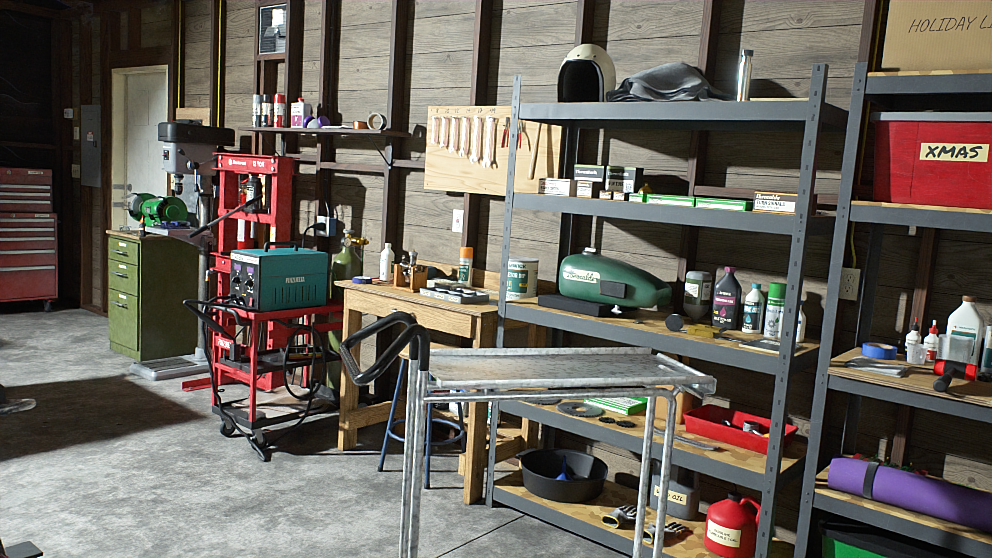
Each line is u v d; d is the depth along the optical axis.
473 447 3.328
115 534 2.893
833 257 2.395
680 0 3.245
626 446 2.902
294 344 5.103
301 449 3.880
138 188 6.357
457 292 3.587
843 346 2.916
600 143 3.533
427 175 4.089
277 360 4.012
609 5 3.460
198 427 4.095
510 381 1.898
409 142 4.312
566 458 3.537
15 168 6.368
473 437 3.320
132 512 3.079
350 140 4.626
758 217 2.533
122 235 5.315
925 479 2.314
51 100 6.993
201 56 5.606
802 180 2.434
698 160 3.161
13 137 6.798
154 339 5.356
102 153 6.504
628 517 3.052
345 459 3.787
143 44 6.130
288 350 3.812
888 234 2.797
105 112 6.479
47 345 5.573
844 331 2.910
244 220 4.970
